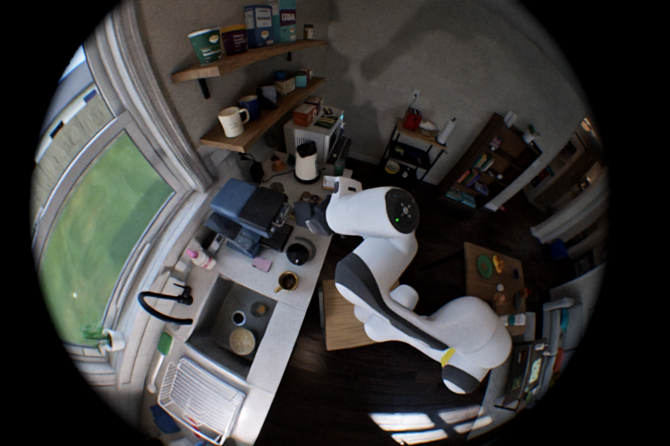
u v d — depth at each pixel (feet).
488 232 6.444
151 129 1.237
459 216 6.863
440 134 4.852
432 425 2.181
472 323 0.594
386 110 5.851
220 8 1.008
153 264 1.569
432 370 3.460
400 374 3.506
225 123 1.664
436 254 5.768
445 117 5.070
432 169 7.243
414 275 5.310
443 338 0.608
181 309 1.913
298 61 3.342
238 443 0.844
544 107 2.351
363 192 0.886
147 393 0.904
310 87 2.927
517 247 5.985
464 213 6.990
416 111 5.105
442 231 6.355
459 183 6.268
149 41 0.622
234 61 1.086
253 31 1.362
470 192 7.183
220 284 2.476
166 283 1.775
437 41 3.085
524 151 4.037
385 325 1.515
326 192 3.307
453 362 0.767
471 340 0.559
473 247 3.309
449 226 6.515
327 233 1.273
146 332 1.340
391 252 0.832
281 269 2.446
